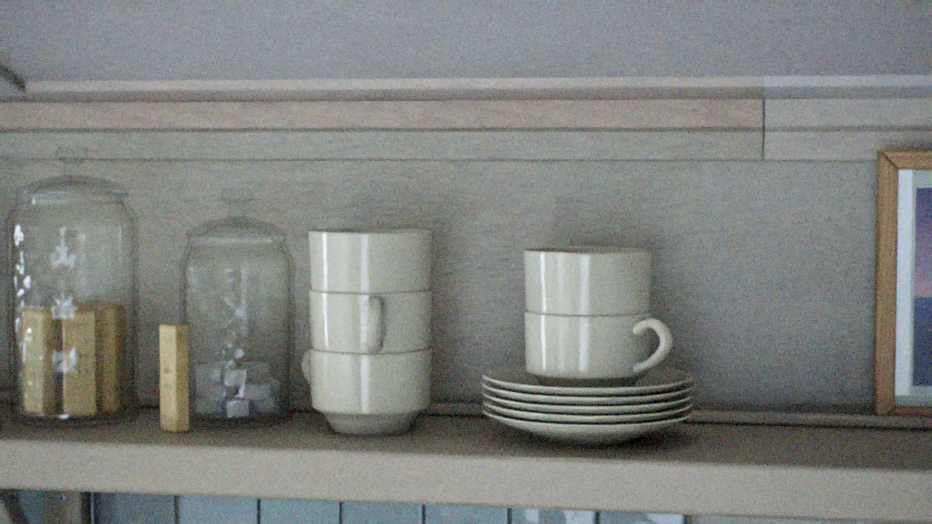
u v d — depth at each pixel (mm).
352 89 1312
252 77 1316
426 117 1324
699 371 1313
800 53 1201
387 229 1259
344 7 1158
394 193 1349
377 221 1353
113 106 1368
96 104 1371
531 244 1331
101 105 1370
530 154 1320
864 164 1282
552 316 1146
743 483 1092
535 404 1124
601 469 1108
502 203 1334
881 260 1236
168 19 1199
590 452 1132
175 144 1371
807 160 1284
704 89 1267
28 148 1394
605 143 1308
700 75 1258
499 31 1188
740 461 1099
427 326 1208
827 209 1289
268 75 1310
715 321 1309
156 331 1391
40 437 1190
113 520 1401
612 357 1142
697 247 1308
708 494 1097
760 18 1138
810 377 1299
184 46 1254
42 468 1179
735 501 1094
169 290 1387
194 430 1221
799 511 1087
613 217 1319
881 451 1137
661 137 1300
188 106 1357
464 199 1339
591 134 1309
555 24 1169
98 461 1171
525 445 1159
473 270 1341
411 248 1188
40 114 1381
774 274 1299
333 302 1186
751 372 1306
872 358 1289
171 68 1305
